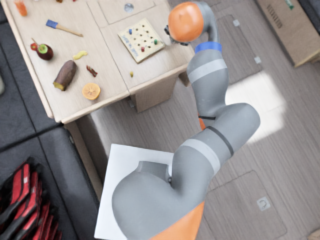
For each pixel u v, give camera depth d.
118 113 1.847
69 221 1.269
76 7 1.201
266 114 1.883
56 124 1.379
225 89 0.839
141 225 0.548
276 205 1.764
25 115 1.361
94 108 1.098
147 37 1.158
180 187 0.644
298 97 1.916
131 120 1.840
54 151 1.329
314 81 1.945
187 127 1.845
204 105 0.847
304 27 1.706
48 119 1.364
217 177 1.786
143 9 1.210
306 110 1.899
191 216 0.591
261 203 1.775
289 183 1.795
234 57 1.959
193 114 1.864
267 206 1.760
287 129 1.867
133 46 1.148
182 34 0.818
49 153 1.327
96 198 1.352
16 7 1.153
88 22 1.189
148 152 1.017
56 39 1.168
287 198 1.775
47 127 1.364
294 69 1.957
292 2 1.709
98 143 1.802
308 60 1.881
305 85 1.936
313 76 1.952
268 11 1.958
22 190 0.997
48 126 1.364
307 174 1.811
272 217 1.748
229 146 0.712
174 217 0.564
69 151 1.341
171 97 1.883
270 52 1.977
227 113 0.760
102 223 0.962
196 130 1.843
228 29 2.002
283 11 1.816
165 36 1.188
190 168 0.658
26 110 1.363
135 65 1.157
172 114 1.859
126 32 1.159
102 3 1.209
